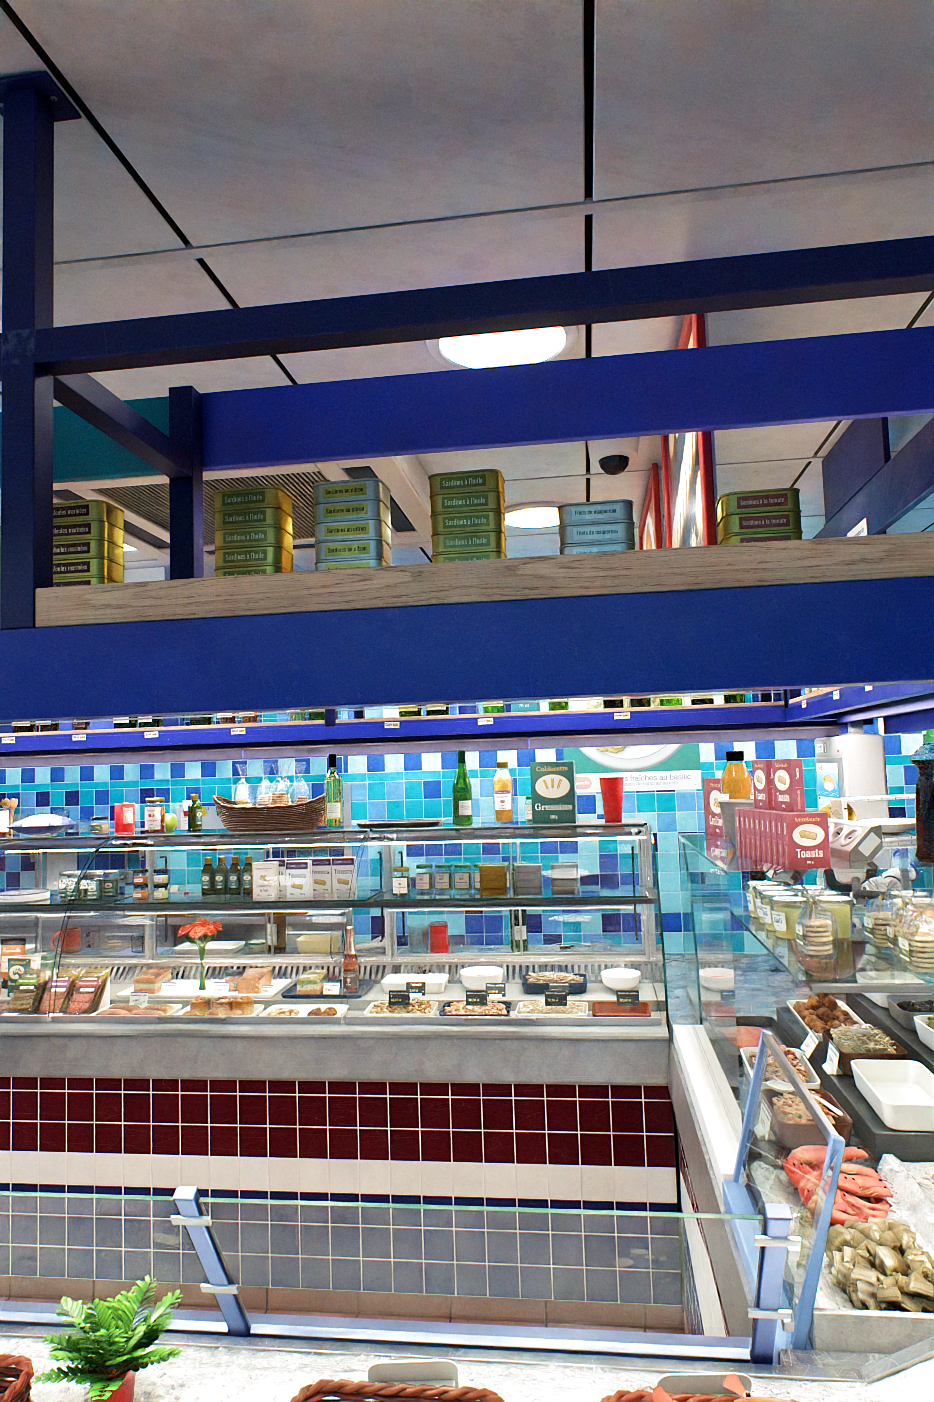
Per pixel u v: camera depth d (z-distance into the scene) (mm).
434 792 5036
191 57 990
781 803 1877
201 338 968
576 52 1001
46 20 935
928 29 985
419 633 911
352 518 1258
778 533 1177
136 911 3478
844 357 1310
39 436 997
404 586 919
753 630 867
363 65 1009
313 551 2777
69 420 1470
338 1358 1176
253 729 3275
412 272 1432
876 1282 1261
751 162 1195
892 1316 1209
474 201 1258
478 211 1281
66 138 1108
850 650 854
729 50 1005
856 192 1267
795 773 1833
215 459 1431
